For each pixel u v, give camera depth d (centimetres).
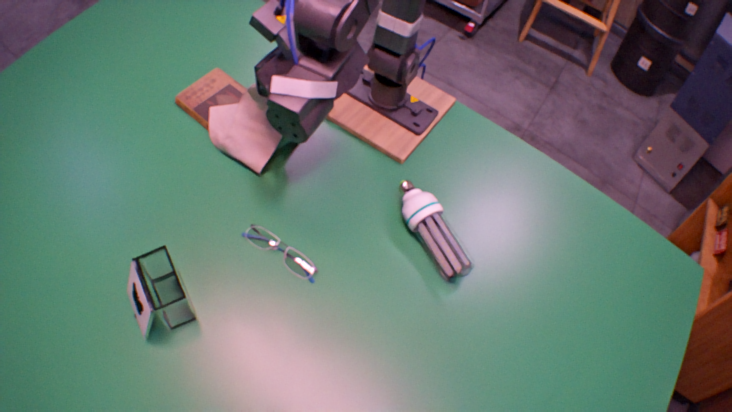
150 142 81.2
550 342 67.6
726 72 138.5
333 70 53.9
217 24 101.4
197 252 70.5
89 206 72.6
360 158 83.5
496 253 75.6
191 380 59.6
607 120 213.3
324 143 84.6
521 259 75.4
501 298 71.2
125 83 89.0
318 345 64.7
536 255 76.0
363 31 227.7
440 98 91.9
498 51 231.3
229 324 64.9
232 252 71.2
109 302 64.0
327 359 63.7
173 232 71.9
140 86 88.8
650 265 76.9
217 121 82.9
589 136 204.9
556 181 85.4
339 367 63.2
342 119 86.2
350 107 88.1
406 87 84.7
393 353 65.1
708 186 198.8
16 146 77.7
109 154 78.9
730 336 101.5
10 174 74.0
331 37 50.1
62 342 59.2
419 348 65.8
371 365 63.8
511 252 75.9
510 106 208.8
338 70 56.6
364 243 74.4
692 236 156.5
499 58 228.0
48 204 71.7
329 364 63.3
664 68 212.1
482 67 222.0
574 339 68.0
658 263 77.3
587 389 63.3
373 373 63.2
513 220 79.5
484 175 84.2
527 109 209.2
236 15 103.8
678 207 187.9
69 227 69.9
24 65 90.8
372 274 71.6
